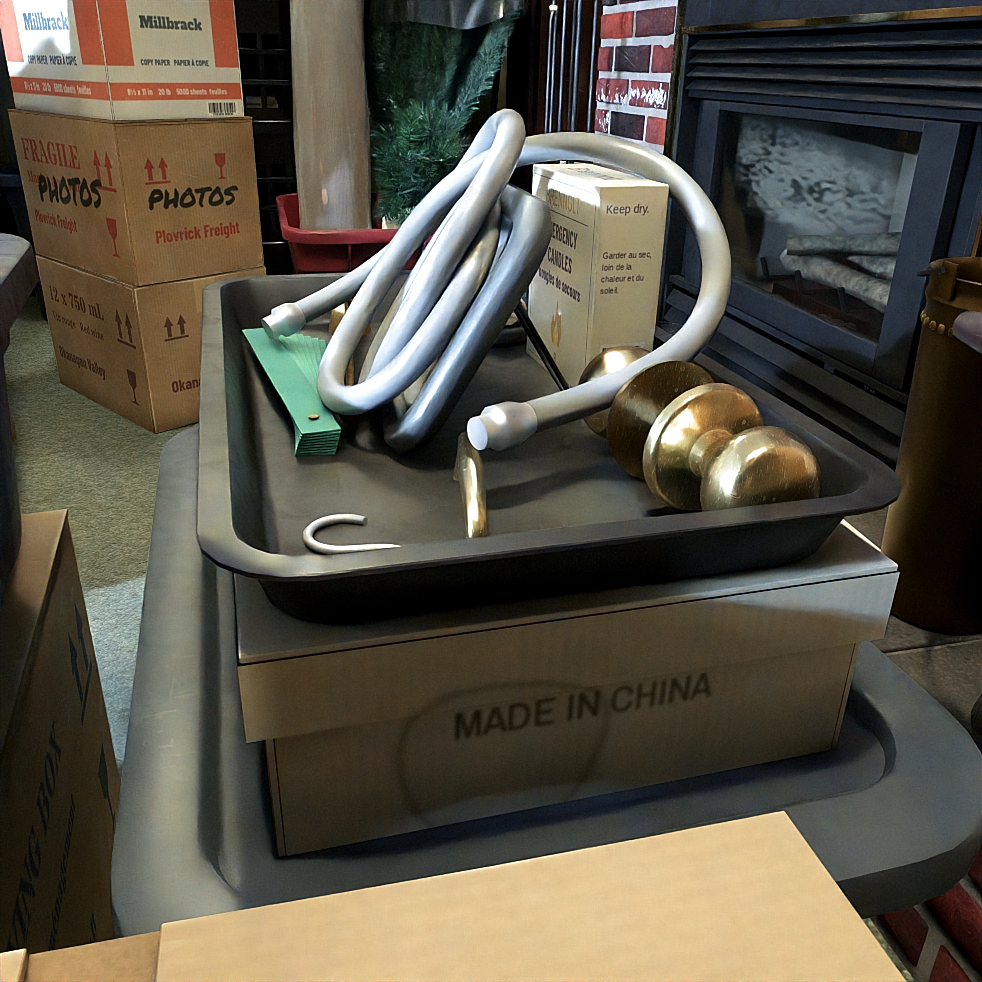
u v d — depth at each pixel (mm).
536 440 522
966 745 444
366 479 468
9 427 681
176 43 1688
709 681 413
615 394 453
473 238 462
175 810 395
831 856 379
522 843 398
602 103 2140
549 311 620
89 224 1818
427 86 2056
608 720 406
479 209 458
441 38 2042
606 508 443
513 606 370
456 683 366
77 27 1634
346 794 383
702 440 417
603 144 553
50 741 635
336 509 436
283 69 2175
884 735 458
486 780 402
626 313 553
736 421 423
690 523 352
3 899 489
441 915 256
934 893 393
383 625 355
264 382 605
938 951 755
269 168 2258
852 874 372
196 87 1741
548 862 274
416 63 2086
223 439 419
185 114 1742
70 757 694
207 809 401
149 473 1717
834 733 453
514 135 487
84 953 247
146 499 1616
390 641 350
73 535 1490
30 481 1674
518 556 349
